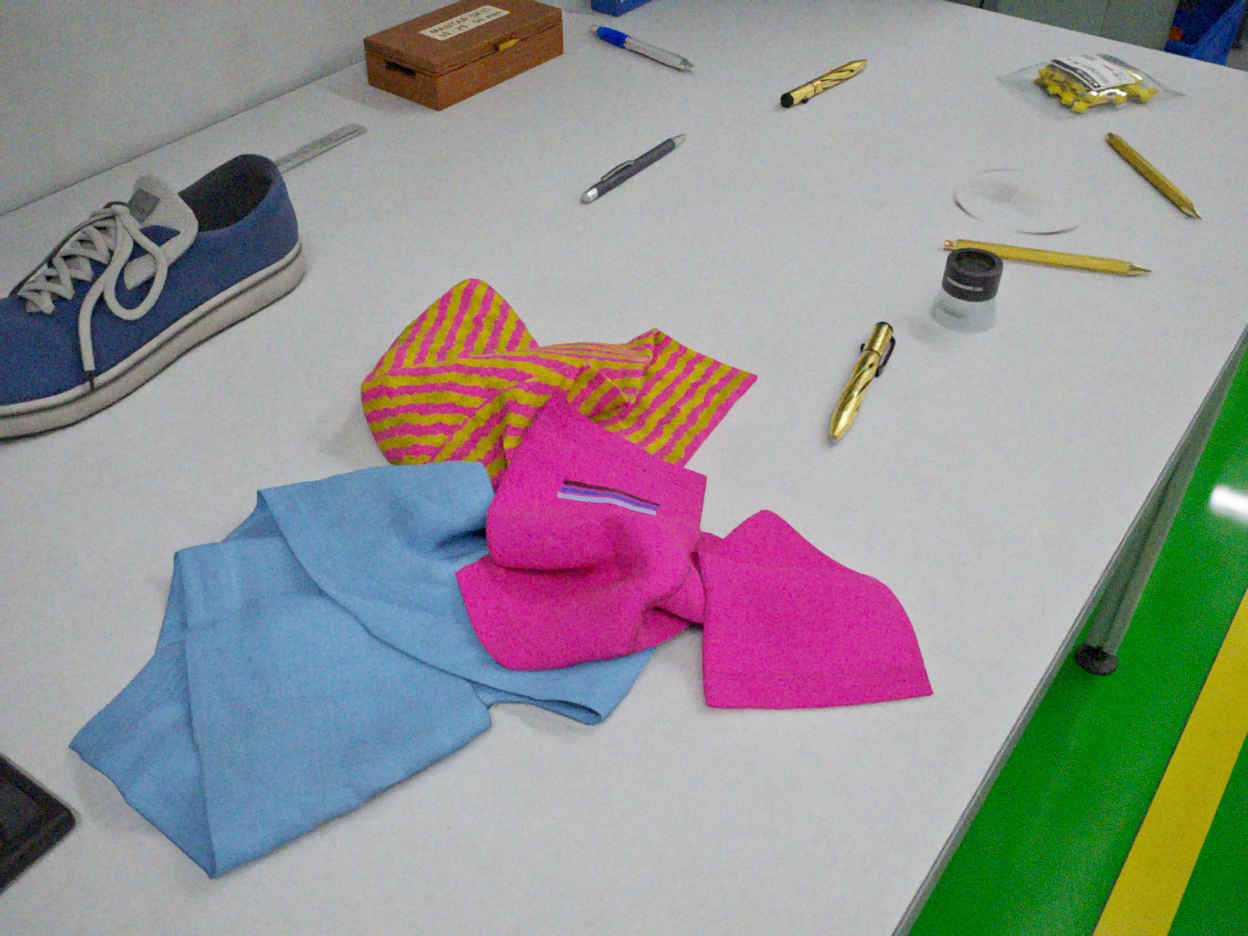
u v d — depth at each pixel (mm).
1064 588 619
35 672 568
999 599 613
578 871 493
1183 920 1314
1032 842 1385
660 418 717
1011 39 1197
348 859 496
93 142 951
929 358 775
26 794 501
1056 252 862
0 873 475
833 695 561
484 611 584
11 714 549
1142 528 1422
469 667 564
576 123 1036
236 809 491
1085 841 1387
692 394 735
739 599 578
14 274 837
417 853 498
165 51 972
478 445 644
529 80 1104
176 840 499
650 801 519
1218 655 1604
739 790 523
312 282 835
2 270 841
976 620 601
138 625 592
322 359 765
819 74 1124
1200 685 1565
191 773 509
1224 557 1748
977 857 1369
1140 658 1599
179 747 518
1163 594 1689
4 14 855
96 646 581
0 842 482
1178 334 800
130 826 506
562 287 834
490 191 940
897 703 561
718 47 1171
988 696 565
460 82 1056
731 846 502
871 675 570
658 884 489
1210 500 1842
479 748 539
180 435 705
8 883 481
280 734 523
